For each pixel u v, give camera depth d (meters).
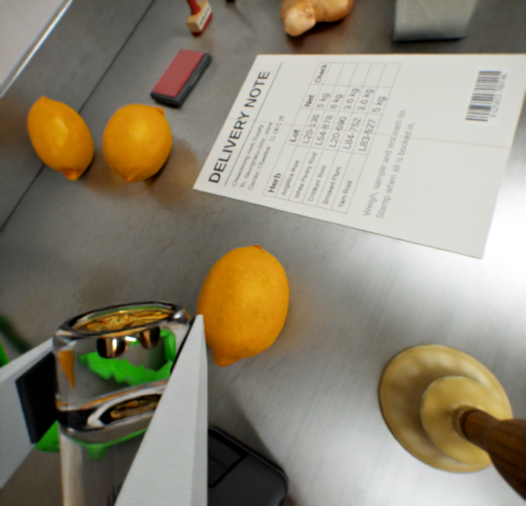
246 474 0.198
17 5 0.383
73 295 0.347
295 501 0.211
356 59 0.323
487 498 0.180
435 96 0.278
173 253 0.319
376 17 0.336
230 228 0.306
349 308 0.242
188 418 0.053
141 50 0.475
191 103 0.392
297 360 0.242
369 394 0.218
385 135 0.281
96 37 0.457
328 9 0.333
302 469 0.216
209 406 0.253
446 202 0.243
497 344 0.203
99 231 0.368
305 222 0.280
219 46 0.412
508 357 0.199
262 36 0.389
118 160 0.316
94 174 0.409
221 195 0.323
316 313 0.249
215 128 0.361
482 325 0.209
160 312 0.103
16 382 0.071
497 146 0.244
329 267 0.259
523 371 0.194
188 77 0.392
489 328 0.207
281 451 0.224
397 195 0.258
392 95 0.293
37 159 0.446
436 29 0.290
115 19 0.471
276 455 0.224
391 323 0.228
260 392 0.243
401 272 0.238
